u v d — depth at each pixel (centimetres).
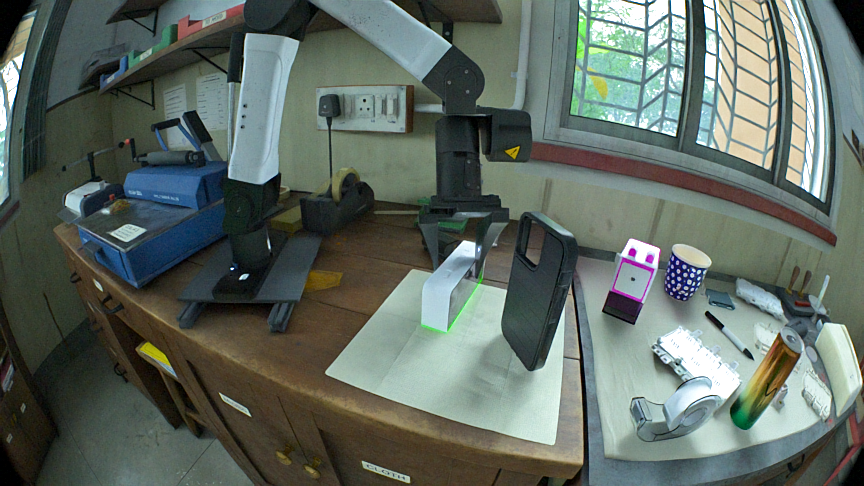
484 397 32.2
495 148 39.2
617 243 73.1
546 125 66.6
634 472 26.2
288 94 80.8
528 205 76.1
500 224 37.1
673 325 48.5
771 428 24.1
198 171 56.3
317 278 51.3
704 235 64.6
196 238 54.0
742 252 62.0
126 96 101.5
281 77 35.6
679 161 59.9
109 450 67.8
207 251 57.4
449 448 28.3
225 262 49.0
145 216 50.8
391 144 79.3
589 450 29.7
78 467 46.0
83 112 89.5
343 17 31.7
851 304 39.7
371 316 44.1
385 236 66.5
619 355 42.8
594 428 32.2
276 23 29.5
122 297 42.8
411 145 78.0
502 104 67.8
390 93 69.2
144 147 109.9
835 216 40.5
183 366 49.0
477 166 39.5
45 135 63.7
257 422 48.9
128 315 52.0
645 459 27.3
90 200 58.5
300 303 45.2
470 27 61.9
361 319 43.0
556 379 34.4
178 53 60.7
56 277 89.3
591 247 75.7
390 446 35.9
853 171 26.2
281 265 49.3
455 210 37.7
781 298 53.4
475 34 62.3
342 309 44.7
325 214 63.5
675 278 53.9
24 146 42.4
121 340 70.8
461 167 38.4
